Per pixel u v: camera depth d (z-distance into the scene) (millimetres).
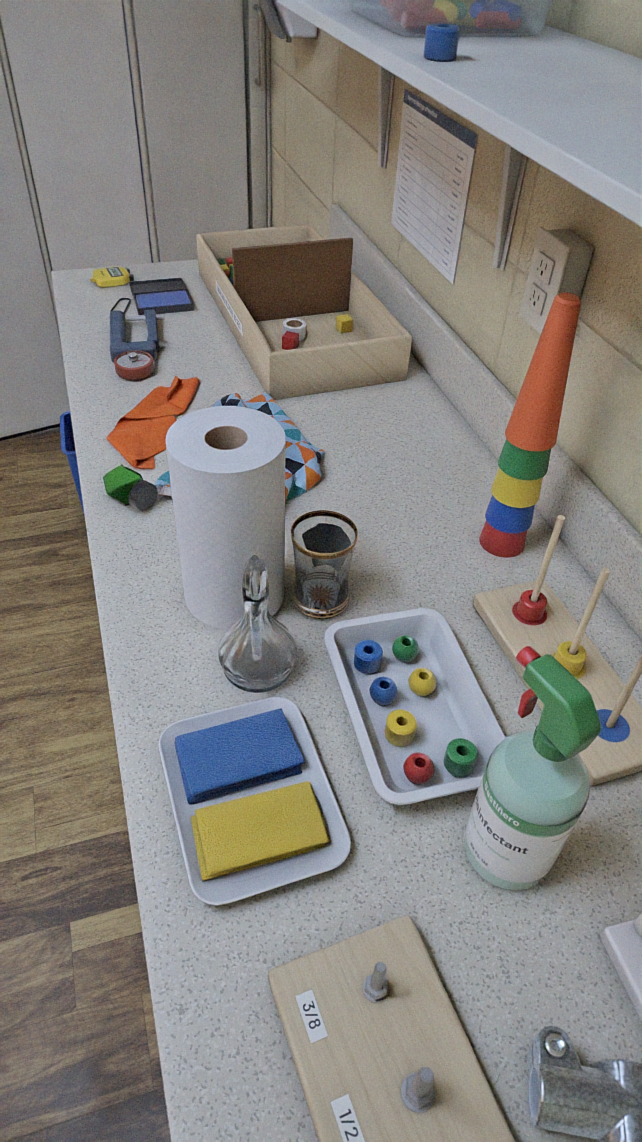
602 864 715
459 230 1197
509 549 1013
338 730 811
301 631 910
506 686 863
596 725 557
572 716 549
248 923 663
